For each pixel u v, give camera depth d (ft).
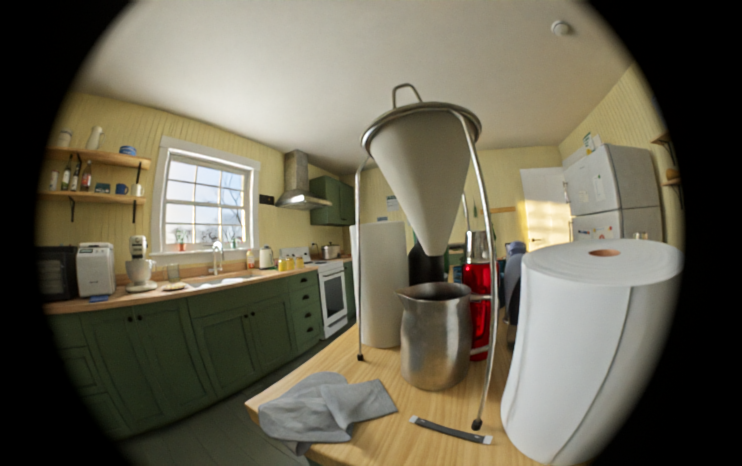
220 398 2.954
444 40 2.741
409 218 0.970
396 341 1.298
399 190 0.928
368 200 11.620
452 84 4.243
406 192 0.892
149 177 3.220
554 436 0.165
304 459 1.849
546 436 0.189
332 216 9.658
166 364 2.024
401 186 0.900
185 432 1.562
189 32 1.494
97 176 1.732
